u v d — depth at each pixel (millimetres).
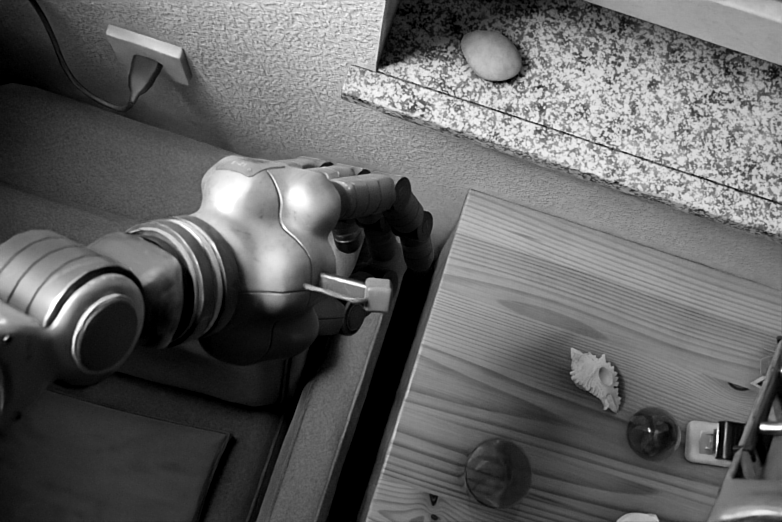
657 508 1193
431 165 1217
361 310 852
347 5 872
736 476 621
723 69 1013
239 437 1482
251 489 1481
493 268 1232
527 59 1000
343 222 889
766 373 714
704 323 1238
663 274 1245
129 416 1418
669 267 1248
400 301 1968
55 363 566
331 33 938
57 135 1245
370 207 773
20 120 1245
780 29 914
